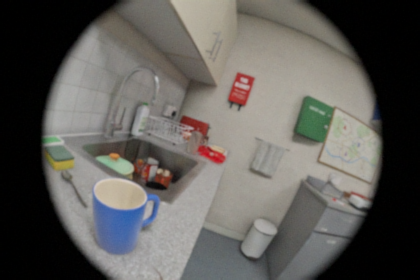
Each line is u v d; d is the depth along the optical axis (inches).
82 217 8.17
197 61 36.63
